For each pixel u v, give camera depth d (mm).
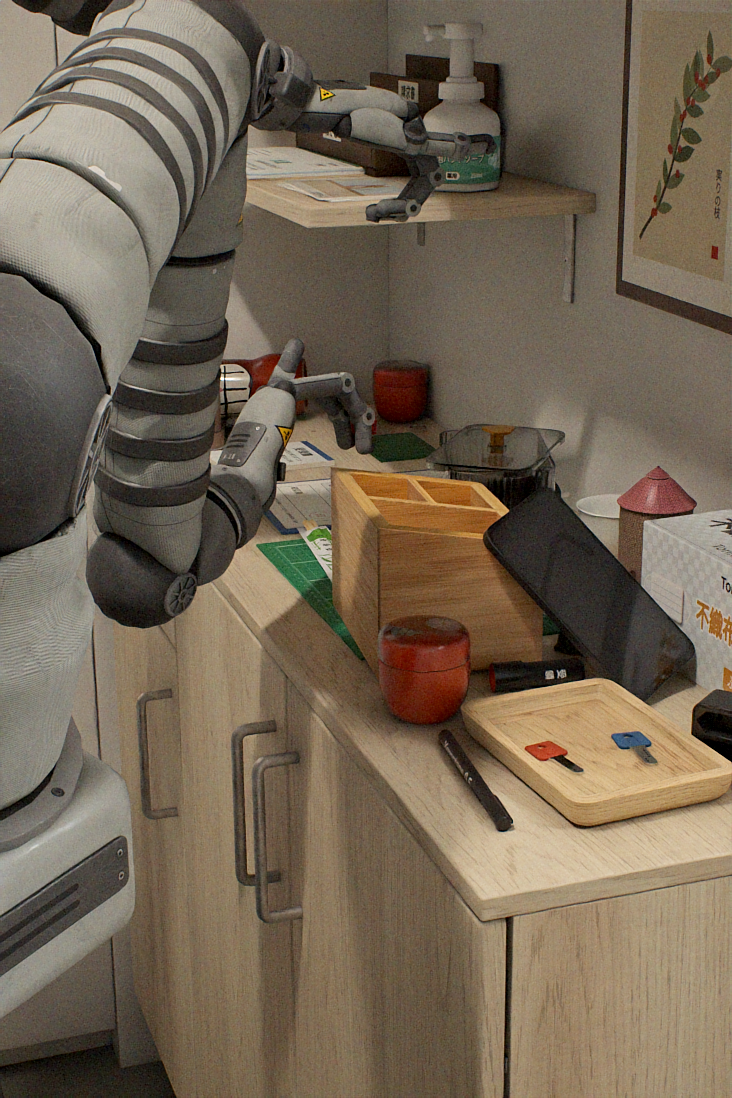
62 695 726
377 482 1413
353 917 1246
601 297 1604
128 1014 2334
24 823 733
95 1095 2298
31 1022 2289
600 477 1647
